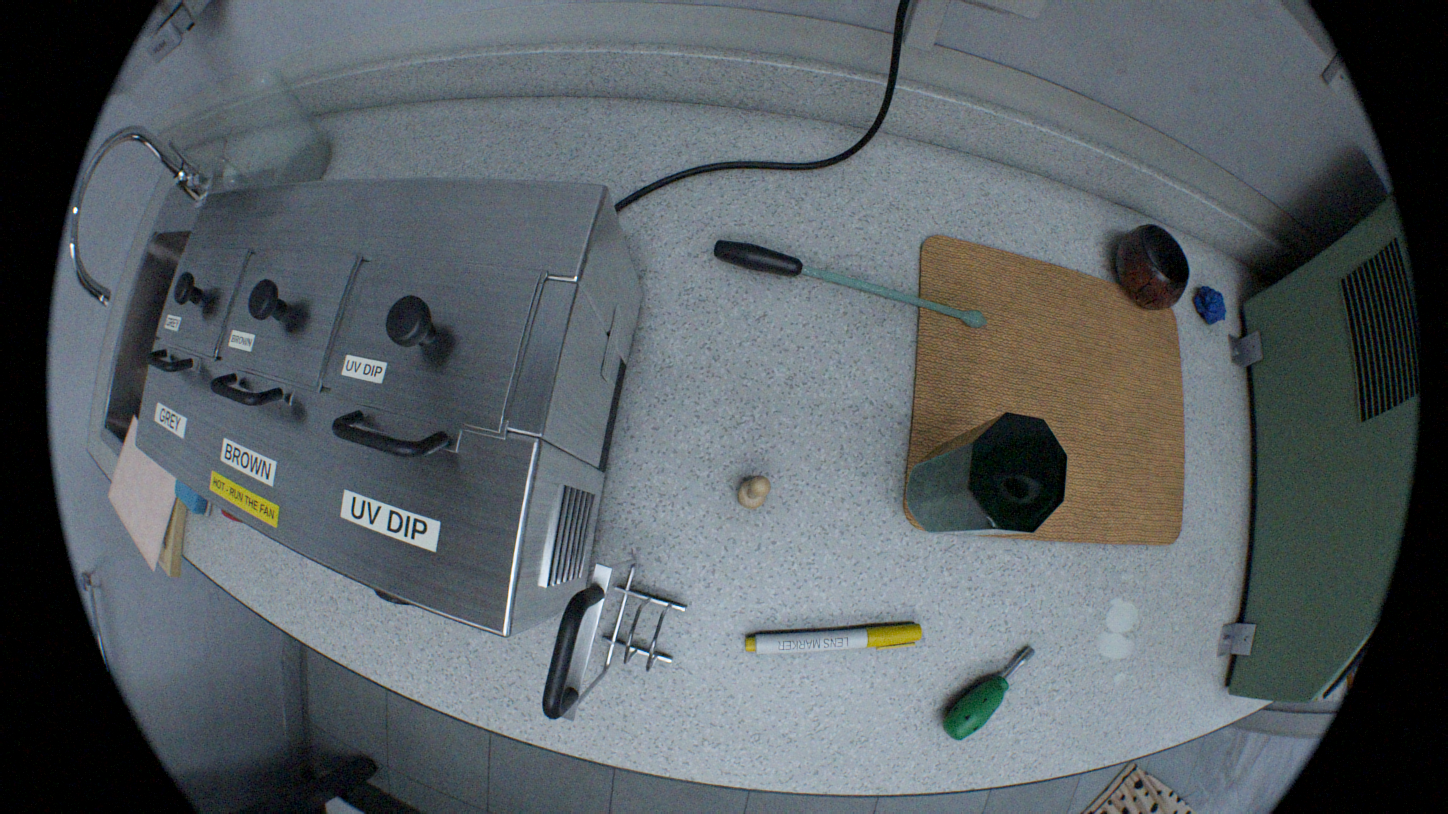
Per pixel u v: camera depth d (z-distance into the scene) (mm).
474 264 289
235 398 234
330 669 1123
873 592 405
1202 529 412
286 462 259
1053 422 436
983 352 451
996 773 359
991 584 405
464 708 371
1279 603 314
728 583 406
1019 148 478
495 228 297
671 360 450
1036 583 404
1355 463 238
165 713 465
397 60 463
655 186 485
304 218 302
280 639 1043
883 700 381
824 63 451
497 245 294
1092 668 381
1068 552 411
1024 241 486
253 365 270
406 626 387
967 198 496
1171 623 388
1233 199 422
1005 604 400
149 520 349
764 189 492
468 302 281
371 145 513
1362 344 238
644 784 1096
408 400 267
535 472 264
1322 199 323
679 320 458
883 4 375
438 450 264
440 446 252
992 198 497
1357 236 232
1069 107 417
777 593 405
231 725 729
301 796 684
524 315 279
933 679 385
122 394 463
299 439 262
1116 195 492
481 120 516
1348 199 283
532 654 387
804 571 409
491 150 505
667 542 414
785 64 449
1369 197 242
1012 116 443
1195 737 346
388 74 474
